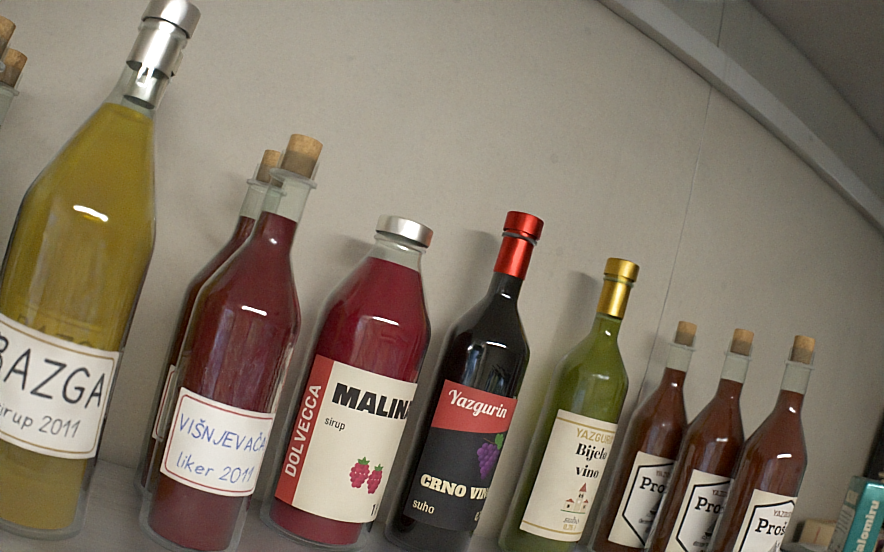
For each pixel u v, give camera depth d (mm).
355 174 575
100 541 324
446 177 616
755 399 855
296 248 552
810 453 946
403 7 590
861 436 1044
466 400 528
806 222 905
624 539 634
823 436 964
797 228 892
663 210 750
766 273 854
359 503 465
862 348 1019
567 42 679
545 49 666
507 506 660
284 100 543
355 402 463
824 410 959
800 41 874
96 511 364
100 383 313
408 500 525
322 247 563
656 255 746
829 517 1007
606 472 723
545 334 674
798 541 956
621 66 716
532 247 575
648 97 736
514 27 648
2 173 433
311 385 473
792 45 891
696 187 777
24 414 281
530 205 661
